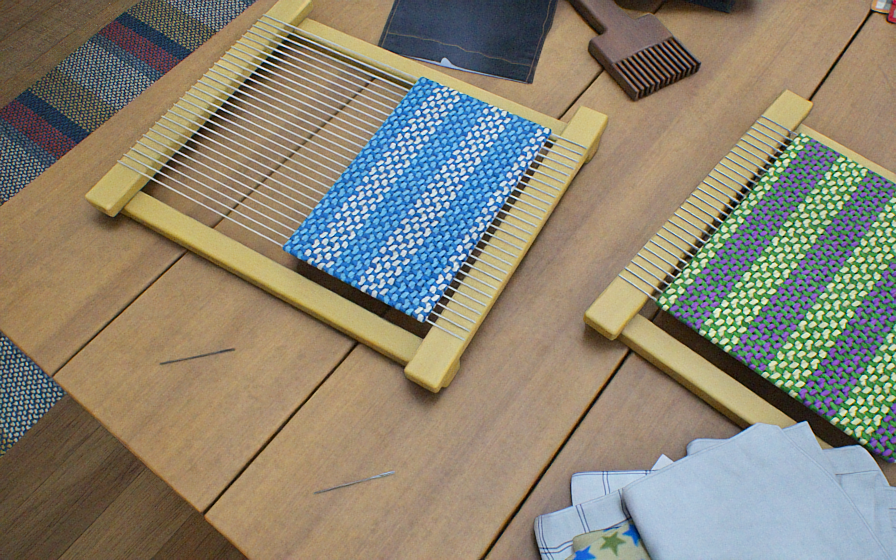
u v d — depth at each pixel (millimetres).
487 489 496
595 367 535
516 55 688
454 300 532
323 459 512
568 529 461
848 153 599
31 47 1806
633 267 540
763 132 595
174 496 1250
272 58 705
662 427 511
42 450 1301
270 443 520
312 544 484
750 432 490
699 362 516
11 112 1698
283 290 561
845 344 499
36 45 1809
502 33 699
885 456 462
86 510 1245
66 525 1234
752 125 602
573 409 521
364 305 569
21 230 620
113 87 1719
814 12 701
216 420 529
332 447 515
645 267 540
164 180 639
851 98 647
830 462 467
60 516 1242
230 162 645
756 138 591
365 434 519
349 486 502
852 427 471
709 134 635
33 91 1728
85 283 591
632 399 522
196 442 522
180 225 595
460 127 609
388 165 593
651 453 503
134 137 664
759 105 648
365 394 533
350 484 501
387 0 737
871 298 515
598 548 440
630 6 717
